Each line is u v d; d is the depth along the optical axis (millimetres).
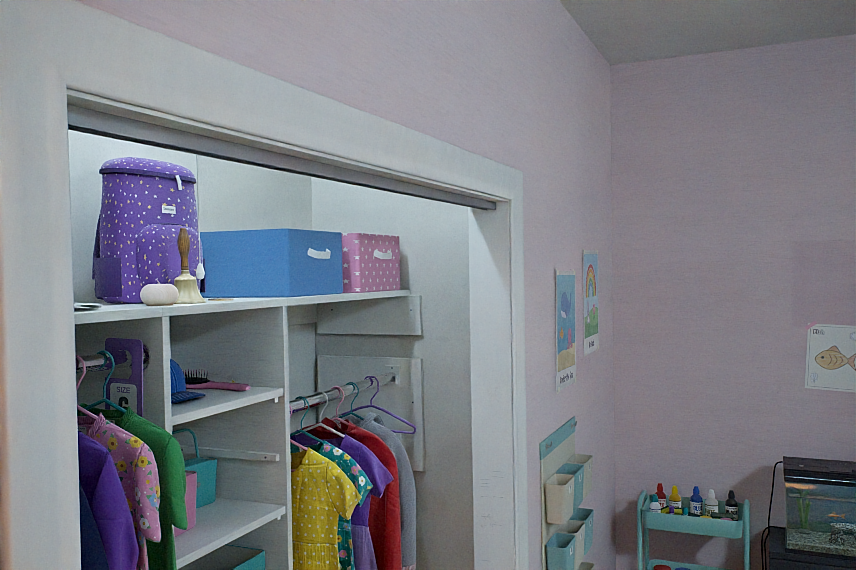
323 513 1907
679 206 3555
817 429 3362
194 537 1653
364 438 2158
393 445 2215
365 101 1426
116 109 897
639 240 3630
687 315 3556
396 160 1523
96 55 842
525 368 2299
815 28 3166
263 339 1876
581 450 3057
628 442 3681
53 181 794
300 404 2000
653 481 3642
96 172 1801
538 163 2505
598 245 3389
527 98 2393
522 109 2344
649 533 3657
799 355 3379
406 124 1588
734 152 3455
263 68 1138
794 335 3384
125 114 925
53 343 792
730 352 3489
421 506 2522
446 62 1789
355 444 2069
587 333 3164
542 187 2549
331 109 1281
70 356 808
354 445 2069
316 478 1910
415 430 2333
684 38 3258
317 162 1342
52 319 791
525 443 2294
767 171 3405
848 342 3302
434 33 1725
